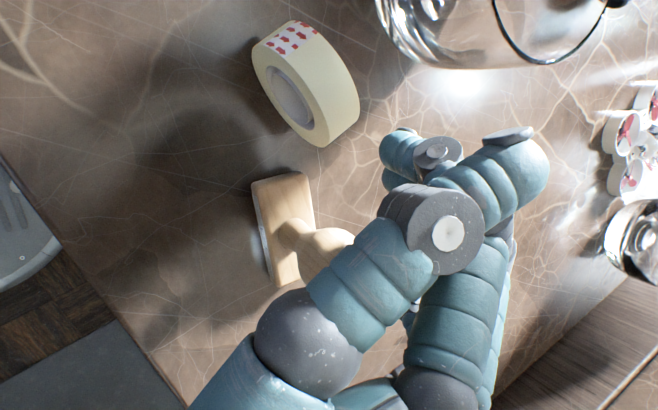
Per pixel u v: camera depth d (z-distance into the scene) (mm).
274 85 189
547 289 396
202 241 209
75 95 166
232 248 219
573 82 326
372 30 224
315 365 70
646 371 384
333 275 76
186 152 193
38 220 661
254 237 224
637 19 345
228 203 211
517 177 77
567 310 428
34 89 159
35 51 156
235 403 69
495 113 291
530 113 310
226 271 221
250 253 225
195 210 203
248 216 218
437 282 88
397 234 74
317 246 167
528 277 373
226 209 211
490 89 282
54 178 170
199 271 213
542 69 303
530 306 389
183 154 193
